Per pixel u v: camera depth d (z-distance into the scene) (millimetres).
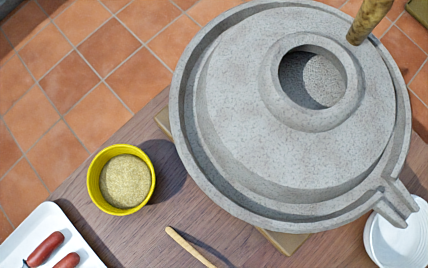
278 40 351
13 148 1042
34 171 1019
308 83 408
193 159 395
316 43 350
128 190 488
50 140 1048
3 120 1073
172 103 408
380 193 374
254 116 354
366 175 373
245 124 355
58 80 1110
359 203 381
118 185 489
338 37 382
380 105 360
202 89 390
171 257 495
